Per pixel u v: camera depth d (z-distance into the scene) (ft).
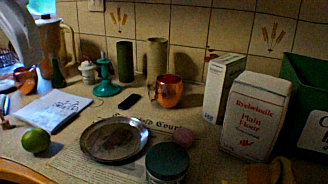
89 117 1.937
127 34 2.788
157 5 2.481
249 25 2.227
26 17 0.773
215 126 1.891
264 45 2.258
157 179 1.184
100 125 1.790
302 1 1.914
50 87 2.460
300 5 1.944
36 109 1.917
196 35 2.474
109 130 1.752
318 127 1.325
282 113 1.213
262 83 1.273
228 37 2.359
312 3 1.890
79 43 3.137
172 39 2.599
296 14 1.991
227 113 1.442
